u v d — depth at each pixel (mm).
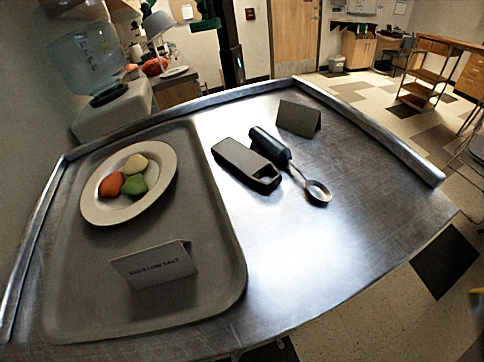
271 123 403
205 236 246
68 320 179
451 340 546
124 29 1838
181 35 2140
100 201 308
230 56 1309
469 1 1516
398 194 236
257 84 500
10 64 337
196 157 356
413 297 754
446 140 1488
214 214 265
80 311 188
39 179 410
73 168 434
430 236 183
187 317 165
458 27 1854
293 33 2498
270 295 188
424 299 725
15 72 356
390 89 2404
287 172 302
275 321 168
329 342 737
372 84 2566
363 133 340
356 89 2469
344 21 2188
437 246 886
